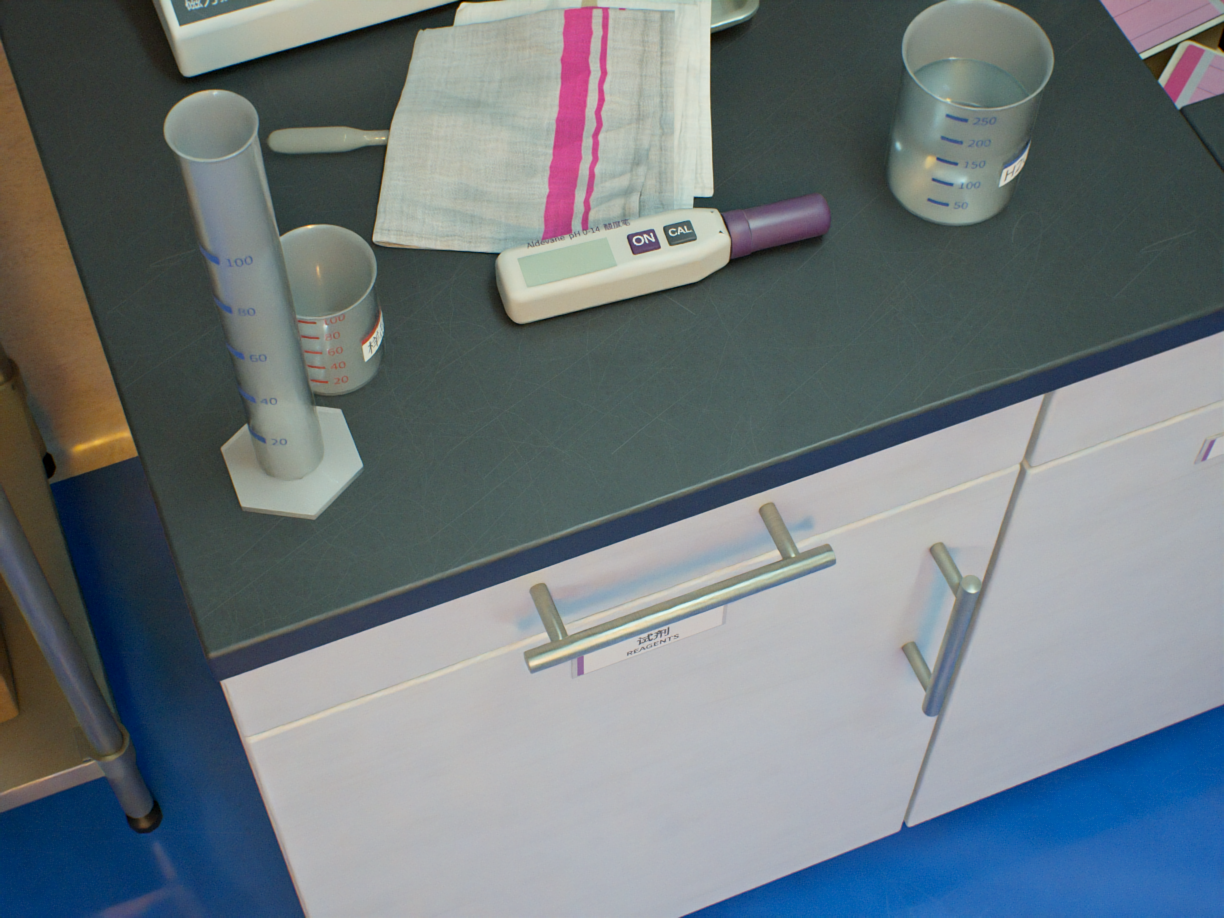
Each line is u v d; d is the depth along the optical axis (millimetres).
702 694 1239
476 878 1344
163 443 936
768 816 1468
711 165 1024
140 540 1883
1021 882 1717
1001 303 982
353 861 1241
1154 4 1346
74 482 1915
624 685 1184
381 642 1026
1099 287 988
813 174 1023
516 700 1143
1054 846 1734
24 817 1740
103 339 967
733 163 1026
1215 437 1219
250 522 915
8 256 1697
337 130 1036
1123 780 1766
